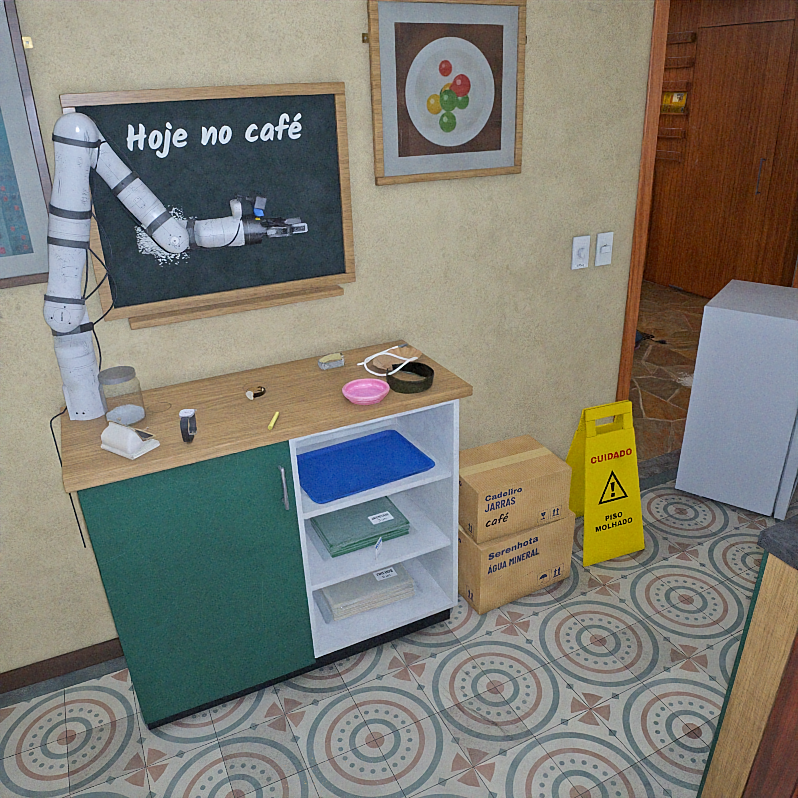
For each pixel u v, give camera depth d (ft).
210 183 5.698
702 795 4.866
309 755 5.893
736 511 9.089
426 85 6.229
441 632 7.243
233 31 5.377
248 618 5.907
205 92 5.386
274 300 6.131
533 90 6.787
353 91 5.992
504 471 7.268
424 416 6.777
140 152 5.365
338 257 6.469
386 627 6.809
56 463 6.017
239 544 5.585
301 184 6.050
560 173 7.304
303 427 5.376
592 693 6.414
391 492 6.252
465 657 6.903
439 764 5.775
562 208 7.487
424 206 6.726
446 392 5.887
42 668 6.646
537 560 7.590
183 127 5.440
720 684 6.430
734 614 7.297
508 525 7.241
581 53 6.874
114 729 6.168
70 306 5.155
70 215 4.901
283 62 5.638
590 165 7.443
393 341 7.116
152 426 5.437
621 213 7.894
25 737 6.079
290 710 6.351
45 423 5.847
